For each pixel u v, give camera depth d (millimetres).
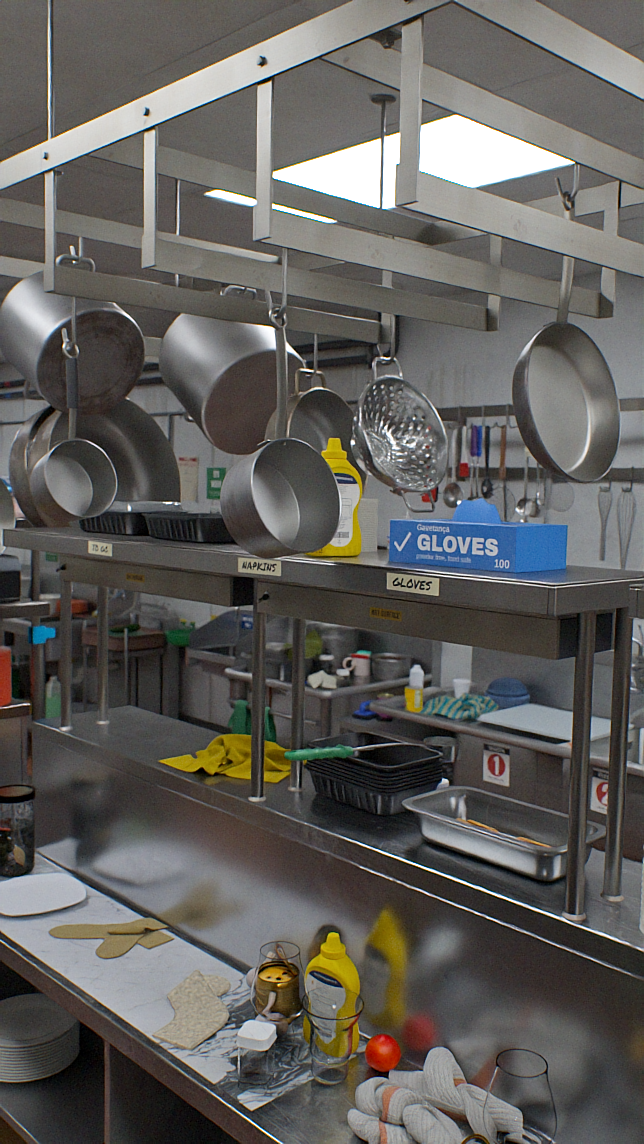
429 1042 1632
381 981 1704
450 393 4949
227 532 1979
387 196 3257
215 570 1797
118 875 2289
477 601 1381
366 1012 1733
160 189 3218
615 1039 1385
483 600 1373
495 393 4756
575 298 1984
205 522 1943
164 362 2733
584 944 1413
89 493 2027
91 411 2409
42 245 4039
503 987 1519
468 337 4854
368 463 1990
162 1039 1712
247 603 1957
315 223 1515
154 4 1968
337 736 2053
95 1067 2336
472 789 1822
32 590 3103
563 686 4479
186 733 2449
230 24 2048
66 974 1935
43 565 7945
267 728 4793
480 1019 1554
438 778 1918
